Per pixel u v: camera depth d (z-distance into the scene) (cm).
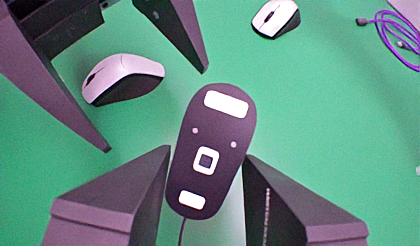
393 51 30.9
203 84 25.5
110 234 5.1
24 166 19.8
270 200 8.9
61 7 11.5
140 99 24.2
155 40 28.0
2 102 22.9
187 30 13.3
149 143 22.2
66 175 20.0
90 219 5.0
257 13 29.1
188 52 14.9
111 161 21.1
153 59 26.7
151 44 27.7
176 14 12.7
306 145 23.1
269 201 9.0
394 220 19.6
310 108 25.1
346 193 21.0
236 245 18.6
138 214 6.0
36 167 20.0
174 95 24.7
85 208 5.2
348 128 24.3
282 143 23.1
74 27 13.7
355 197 20.8
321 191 21.0
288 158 22.4
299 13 30.7
